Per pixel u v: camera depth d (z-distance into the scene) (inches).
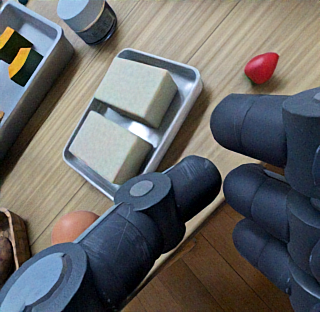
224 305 35.31
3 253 9.90
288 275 2.29
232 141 1.99
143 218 2.27
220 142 2.18
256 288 34.03
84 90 11.63
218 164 7.81
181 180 2.66
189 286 38.14
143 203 2.37
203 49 9.14
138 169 8.73
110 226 2.16
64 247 2.07
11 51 13.81
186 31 9.71
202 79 8.84
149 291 40.85
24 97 11.80
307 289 2.02
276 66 7.73
